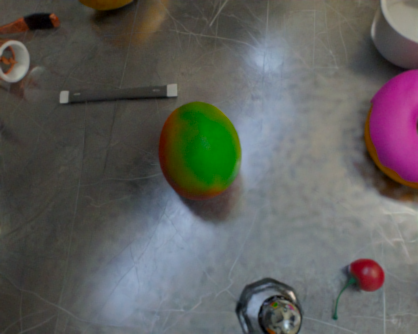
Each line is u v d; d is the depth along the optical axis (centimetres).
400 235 31.2
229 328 30.3
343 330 29.5
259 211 32.9
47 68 39.6
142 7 40.9
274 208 32.9
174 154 27.1
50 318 31.8
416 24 36.3
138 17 40.5
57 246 33.7
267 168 34.1
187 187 27.4
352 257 31.1
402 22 36.5
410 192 32.2
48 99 38.4
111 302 31.8
